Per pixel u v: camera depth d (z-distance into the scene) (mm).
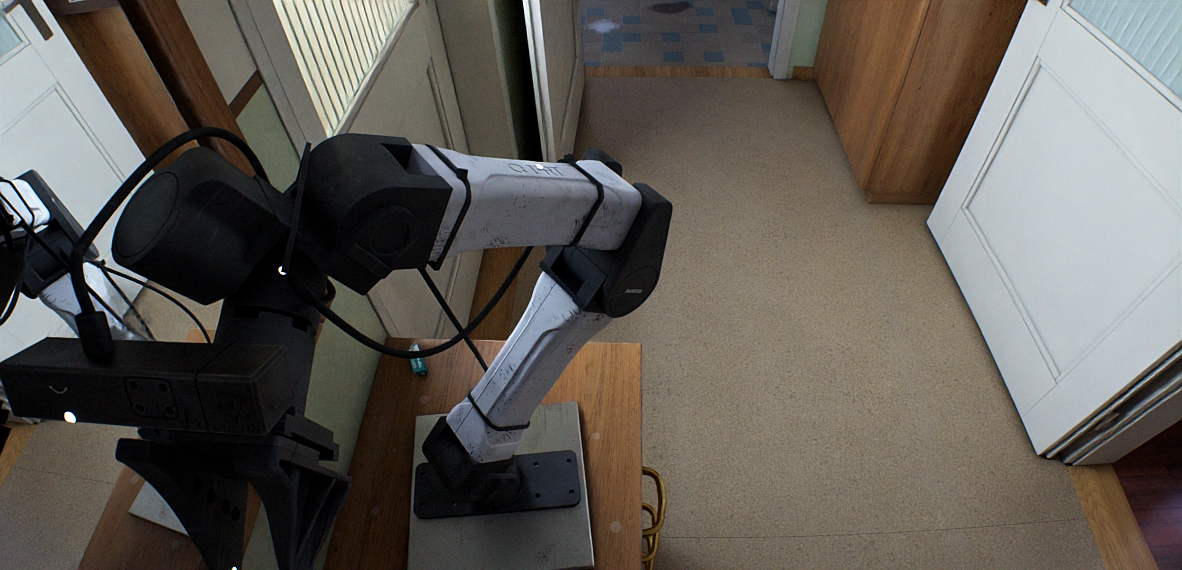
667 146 2398
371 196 308
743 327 1805
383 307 858
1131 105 1098
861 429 1556
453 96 1664
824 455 1516
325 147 337
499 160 415
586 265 519
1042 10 1340
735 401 1642
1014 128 1533
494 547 657
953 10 1532
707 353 1751
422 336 1482
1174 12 981
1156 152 1045
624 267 490
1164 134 1022
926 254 1955
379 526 688
